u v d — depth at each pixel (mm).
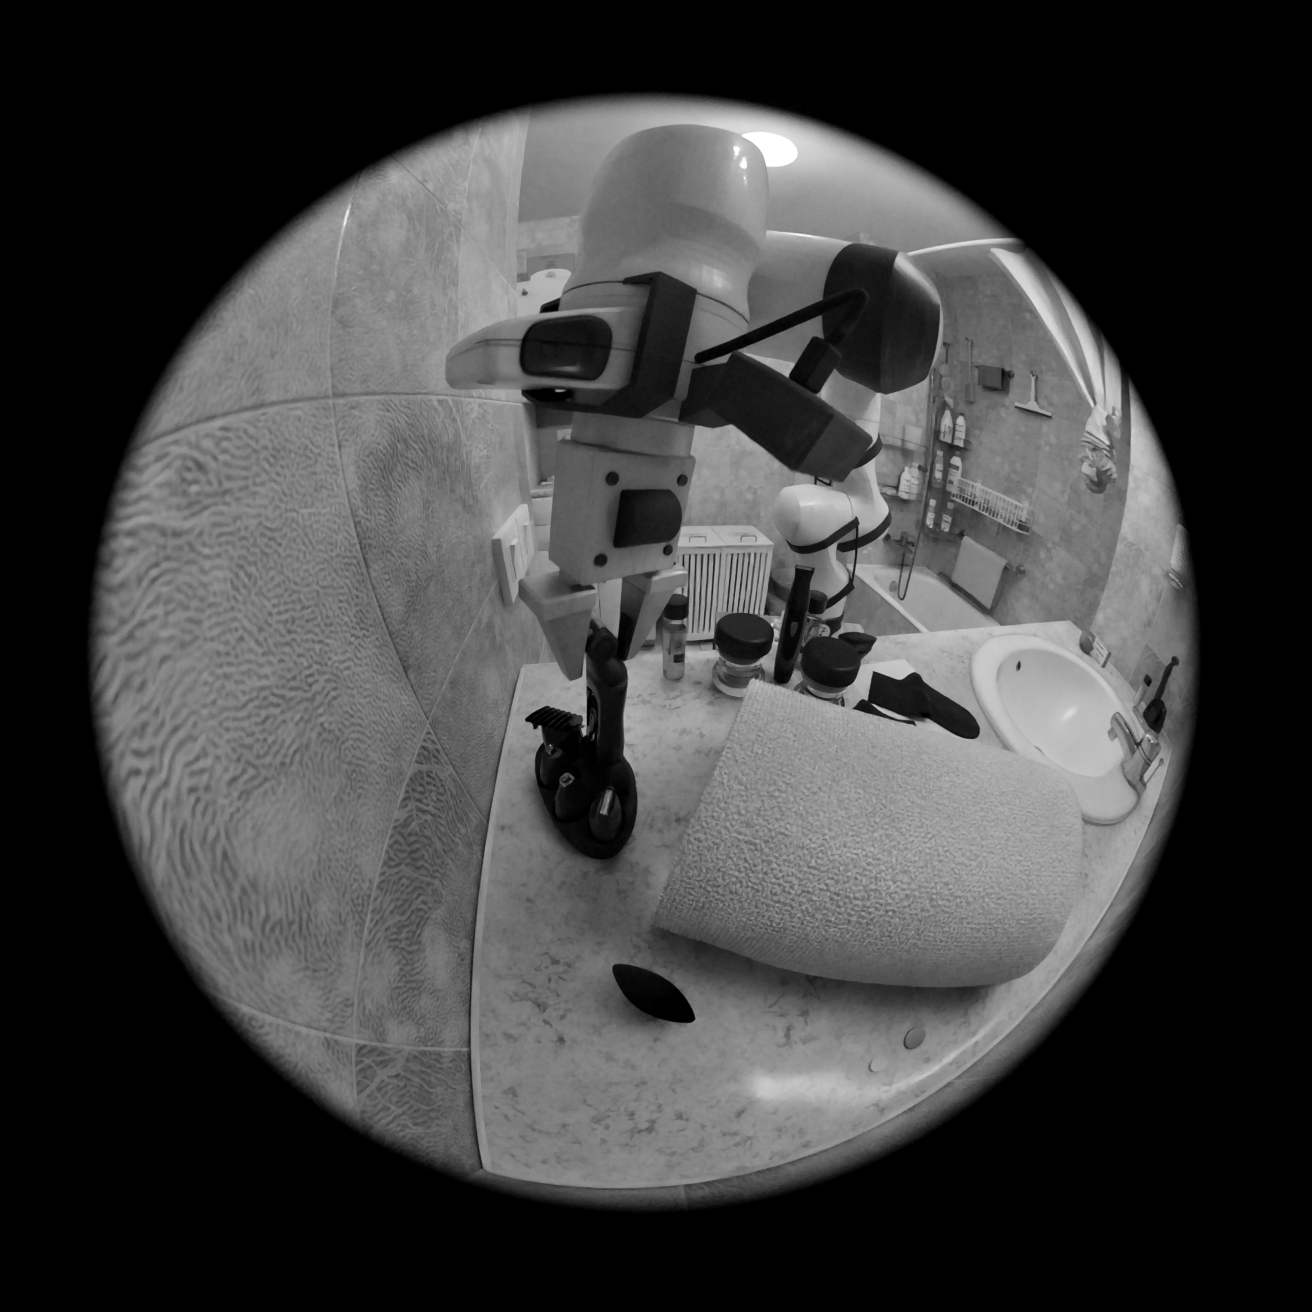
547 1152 63
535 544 637
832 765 201
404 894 149
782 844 171
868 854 158
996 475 1166
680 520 175
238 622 73
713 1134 81
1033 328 470
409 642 207
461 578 300
